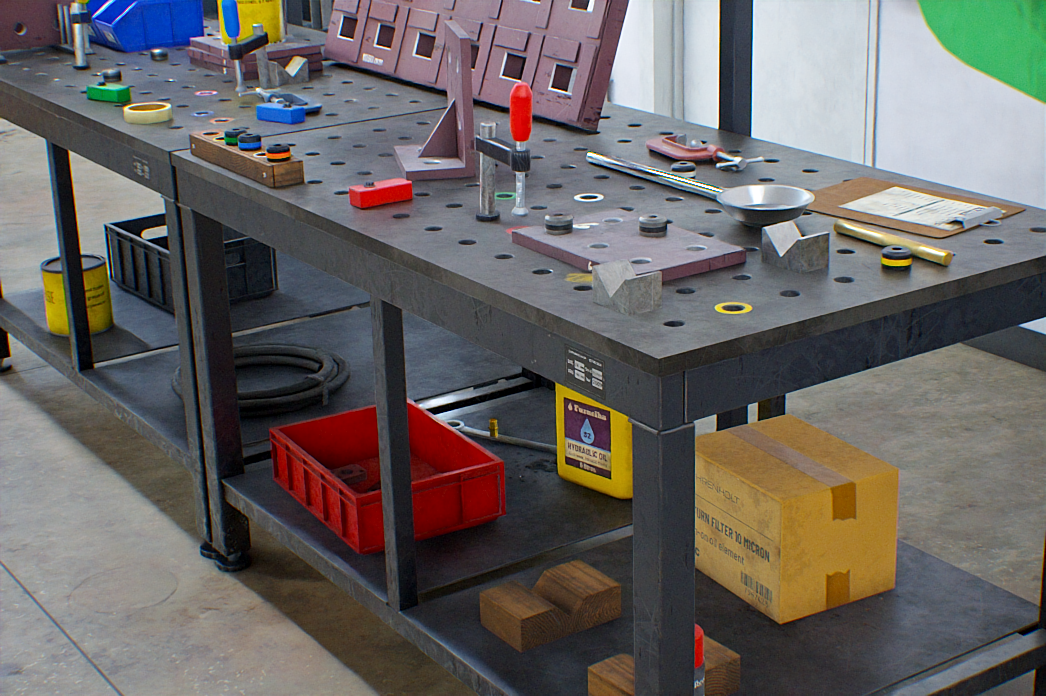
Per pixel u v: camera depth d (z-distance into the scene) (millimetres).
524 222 2746
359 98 3748
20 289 5456
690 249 2523
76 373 4121
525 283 2438
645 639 2292
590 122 3348
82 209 6390
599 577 2885
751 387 2236
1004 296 2472
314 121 3532
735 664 2627
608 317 2285
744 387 2229
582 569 2915
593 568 2917
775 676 2684
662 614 2253
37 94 3902
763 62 5310
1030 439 4075
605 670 2599
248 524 3535
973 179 4568
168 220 3397
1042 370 4503
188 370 3476
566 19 3408
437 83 3751
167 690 3102
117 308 4556
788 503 2773
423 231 2713
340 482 3138
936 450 4029
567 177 3019
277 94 3695
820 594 2864
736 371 2213
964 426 4162
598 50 3389
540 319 2333
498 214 2767
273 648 3236
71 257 4020
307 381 3822
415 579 2924
